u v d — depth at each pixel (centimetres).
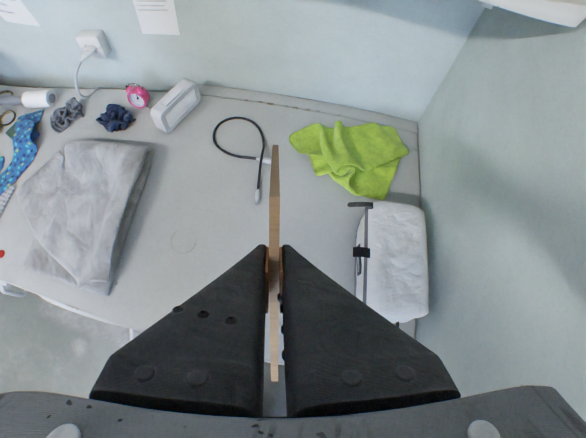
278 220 11.4
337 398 5.7
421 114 74.4
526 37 33.1
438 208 58.4
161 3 54.2
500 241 36.7
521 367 27.1
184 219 62.8
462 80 52.8
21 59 71.1
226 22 58.7
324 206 65.9
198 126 72.1
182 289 57.4
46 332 128.7
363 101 74.9
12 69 75.3
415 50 57.3
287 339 8.0
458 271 46.6
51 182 63.0
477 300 39.4
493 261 37.5
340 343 7.2
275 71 70.6
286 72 70.4
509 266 33.8
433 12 47.9
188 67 72.5
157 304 55.9
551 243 26.9
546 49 29.4
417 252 53.3
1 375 118.0
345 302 9.1
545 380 23.5
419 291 50.9
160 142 69.8
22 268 55.6
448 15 47.6
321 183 68.0
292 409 5.9
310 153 68.0
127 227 60.2
